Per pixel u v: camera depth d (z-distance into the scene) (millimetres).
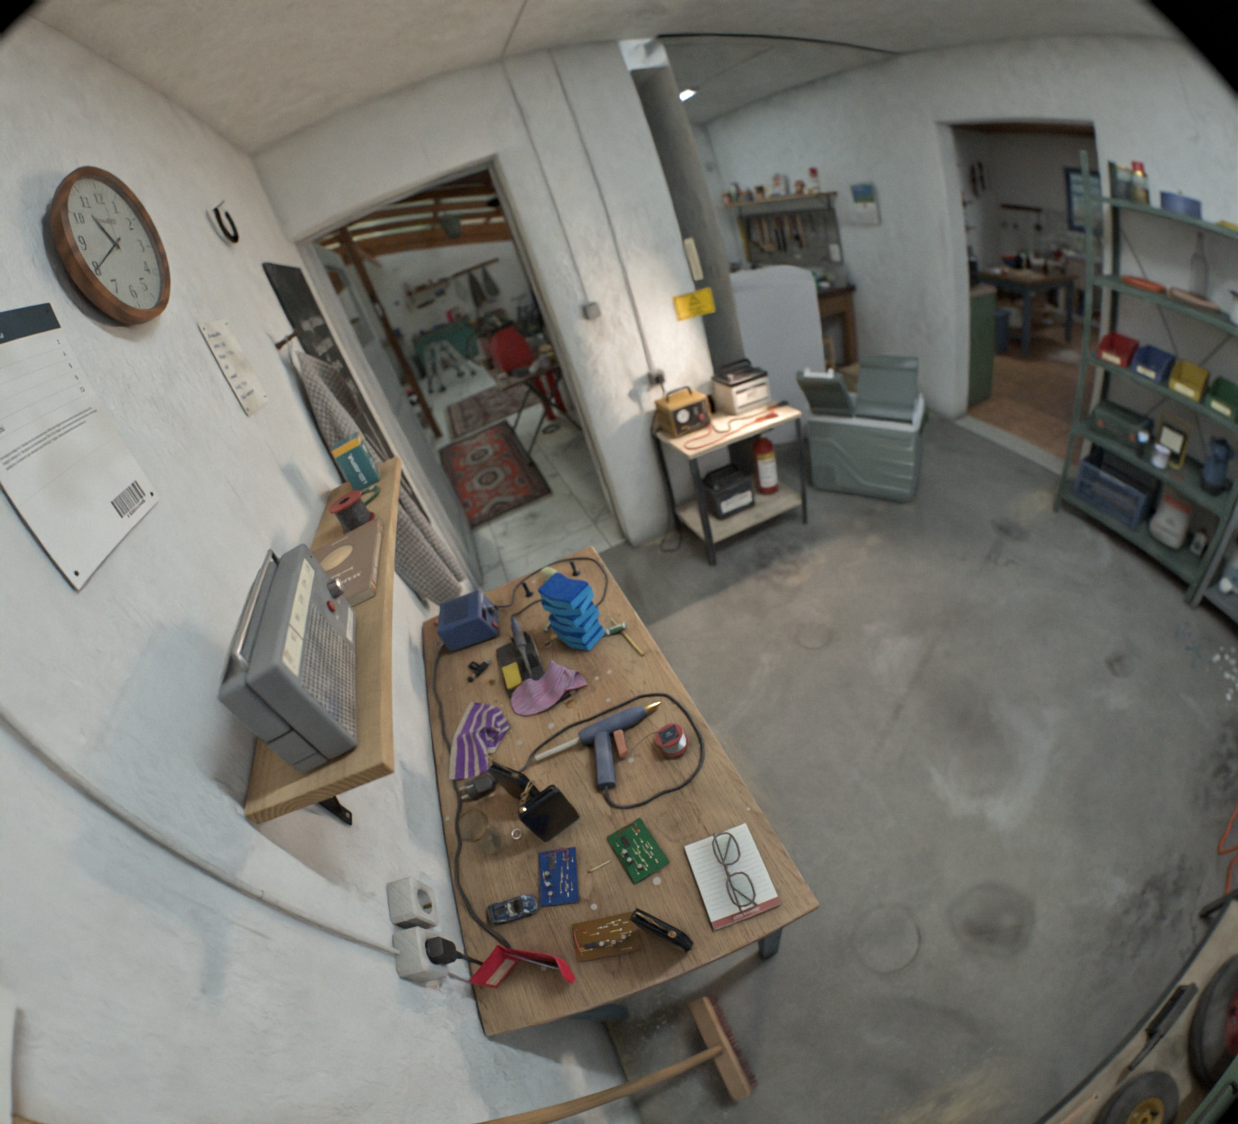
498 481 3883
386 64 920
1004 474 2218
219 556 569
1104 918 732
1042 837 1007
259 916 357
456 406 6285
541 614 1283
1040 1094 478
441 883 766
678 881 696
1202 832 678
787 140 2541
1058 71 676
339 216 1421
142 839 275
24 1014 89
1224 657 964
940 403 2778
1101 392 1544
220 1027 231
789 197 2740
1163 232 780
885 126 1793
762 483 2410
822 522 2389
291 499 869
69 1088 80
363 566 693
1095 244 3074
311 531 915
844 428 2243
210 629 498
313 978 369
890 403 2032
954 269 2094
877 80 1573
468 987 630
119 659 335
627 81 1330
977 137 3438
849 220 2586
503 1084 518
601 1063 877
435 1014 511
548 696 1056
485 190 3209
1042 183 3218
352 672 512
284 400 988
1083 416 2374
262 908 368
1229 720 819
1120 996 541
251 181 1084
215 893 322
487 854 819
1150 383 1079
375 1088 326
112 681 316
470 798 922
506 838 836
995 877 1000
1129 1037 384
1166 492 1269
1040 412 2553
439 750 1036
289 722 393
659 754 884
